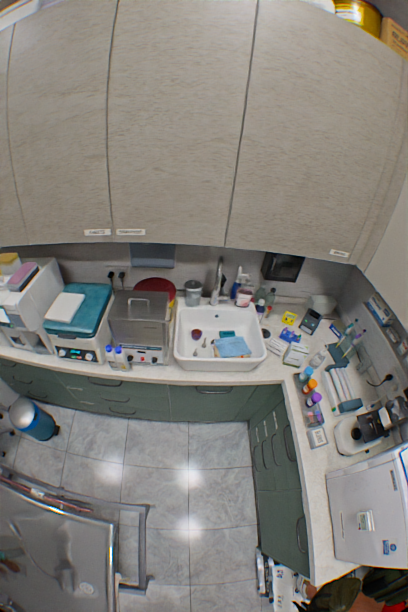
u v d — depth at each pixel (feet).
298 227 2.441
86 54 0.965
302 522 1.820
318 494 1.901
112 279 4.347
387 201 2.004
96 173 1.935
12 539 0.751
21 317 2.374
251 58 1.152
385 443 2.317
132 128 1.649
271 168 1.971
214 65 1.222
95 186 2.035
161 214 2.331
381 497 1.057
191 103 1.511
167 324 3.098
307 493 1.939
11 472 2.621
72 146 1.678
